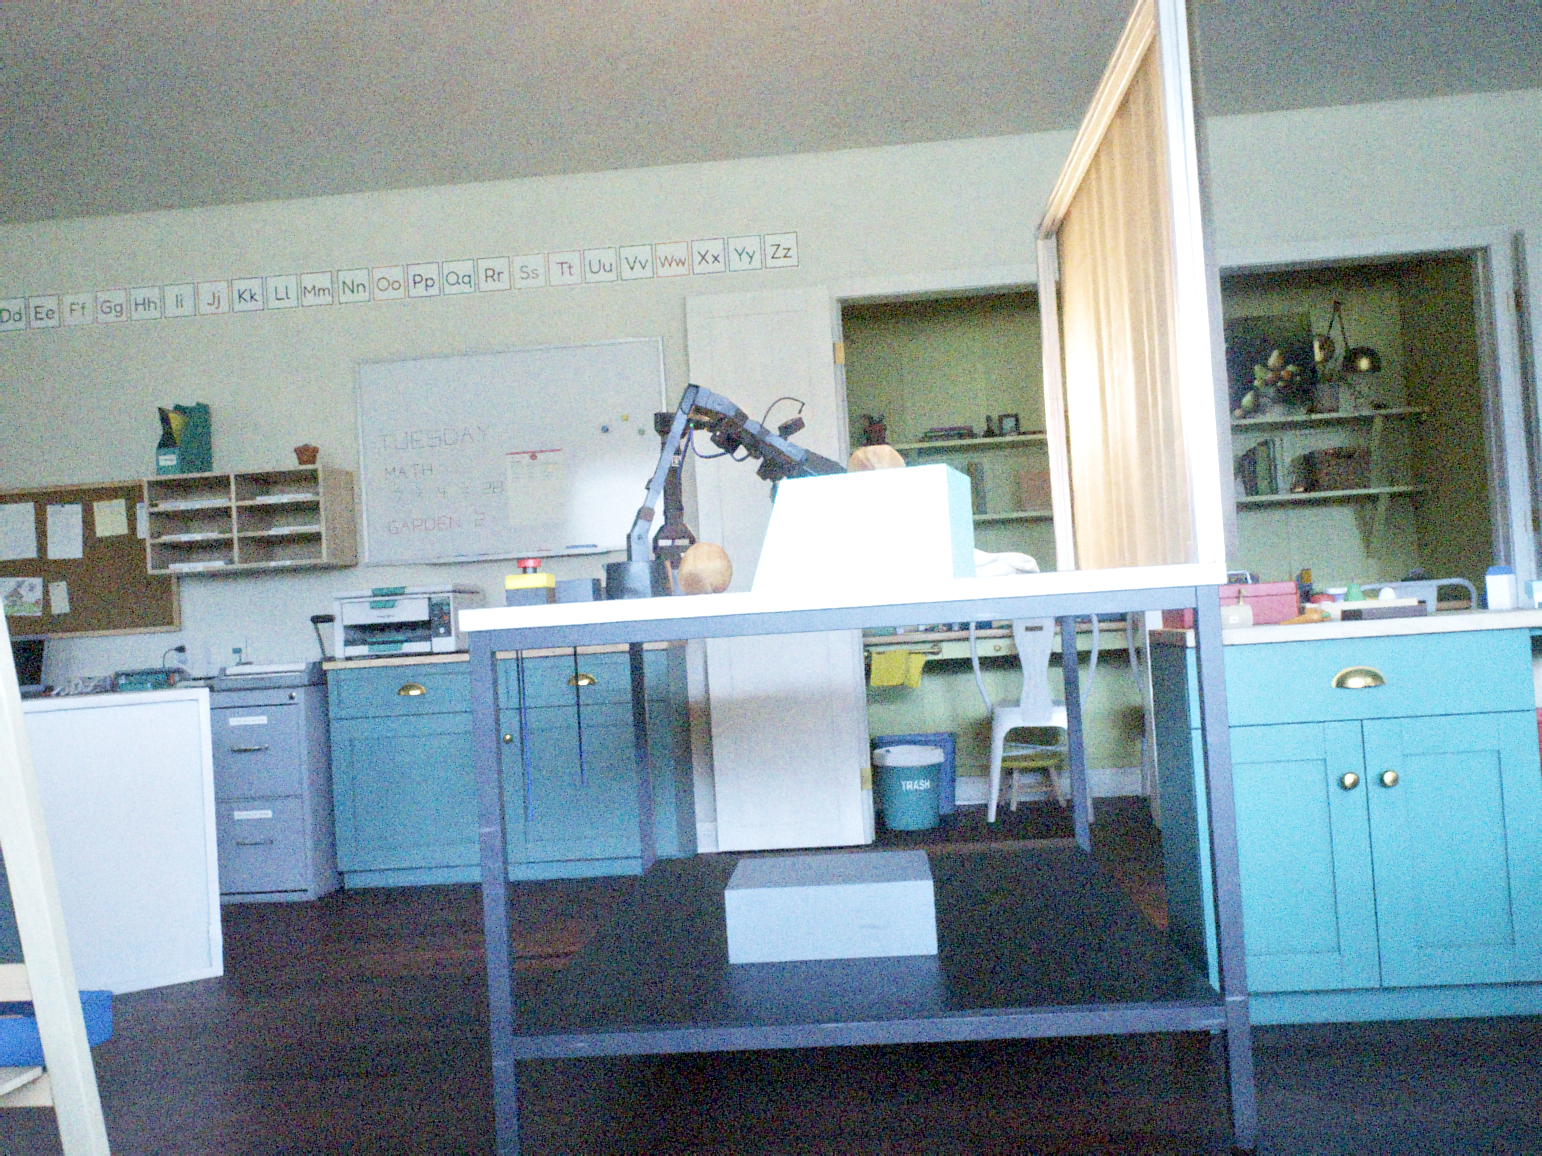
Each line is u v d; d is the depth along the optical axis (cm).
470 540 538.6
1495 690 268.2
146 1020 333.1
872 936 256.0
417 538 540.3
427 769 489.7
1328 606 288.9
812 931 256.7
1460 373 546.7
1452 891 268.7
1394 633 268.0
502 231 541.7
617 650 483.4
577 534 535.3
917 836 532.7
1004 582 219.2
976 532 617.4
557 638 224.6
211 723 482.2
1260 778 272.1
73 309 555.0
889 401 621.9
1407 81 496.2
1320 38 452.2
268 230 549.4
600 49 425.7
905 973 243.2
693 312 524.8
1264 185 518.7
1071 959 245.6
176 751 373.9
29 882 138.6
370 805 491.0
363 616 497.4
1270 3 422.7
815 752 517.5
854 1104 246.0
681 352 534.9
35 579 552.4
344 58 420.6
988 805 549.0
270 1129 251.9
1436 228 513.2
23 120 452.9
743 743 520.0
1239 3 421.3
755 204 534.0
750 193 534.2
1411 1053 254.4
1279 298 608.7
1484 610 289.0
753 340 523.3
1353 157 516.3
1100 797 606.4
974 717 615.5
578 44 421.0
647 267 536.6
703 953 267.2
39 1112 269.6
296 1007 336.5
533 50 423.3
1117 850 476.9
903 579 231.0
